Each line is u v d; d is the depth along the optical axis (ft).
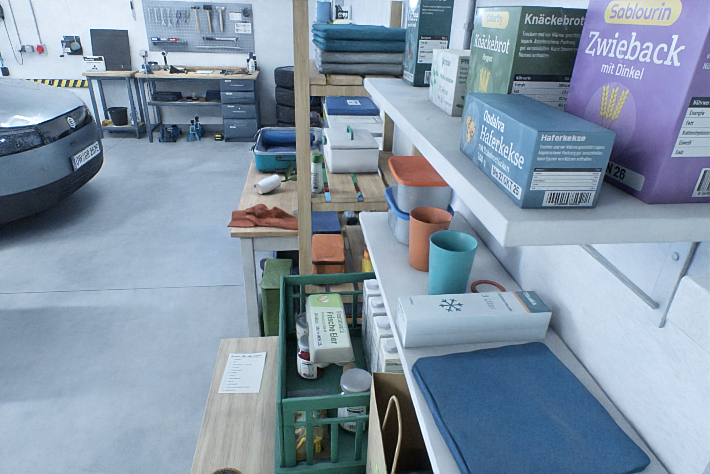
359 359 4.202
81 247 11.099
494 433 1.600
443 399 1.734
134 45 19.708
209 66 20.350
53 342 7.970
